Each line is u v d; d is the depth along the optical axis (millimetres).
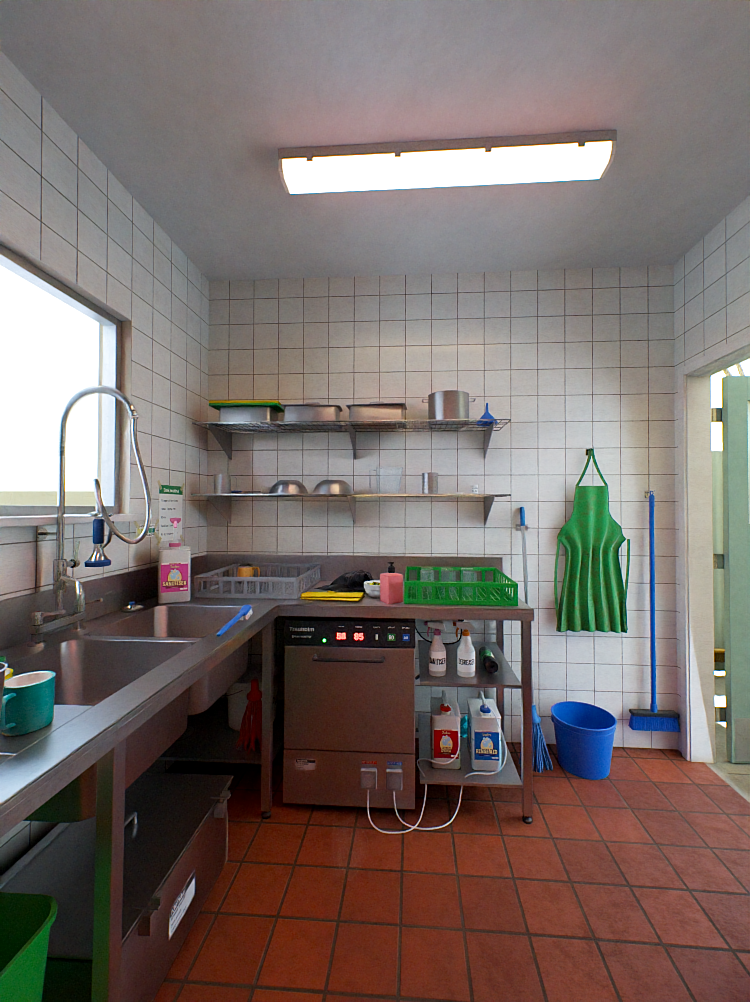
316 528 2522
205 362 2550
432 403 2260
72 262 1561
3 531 1300
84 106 1474
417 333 2502
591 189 1842
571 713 2359
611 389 2423
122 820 905
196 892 1353
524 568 2354
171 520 1930
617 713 2391
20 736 806
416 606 1833
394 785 1829
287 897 1464
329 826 1785
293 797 1879
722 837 1742
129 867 1193
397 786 1828
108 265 1743
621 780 2095
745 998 1177
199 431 2479
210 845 1444
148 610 1793
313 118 1511
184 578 1933
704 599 2264
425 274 2505
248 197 1894
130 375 1880
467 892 1484
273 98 1439
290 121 1523
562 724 2155
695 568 2270
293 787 1880
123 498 1872
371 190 1849
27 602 1365
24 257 1413
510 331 2466
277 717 2269
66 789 933
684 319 2315
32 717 817
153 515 2042
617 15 1199
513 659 2433
